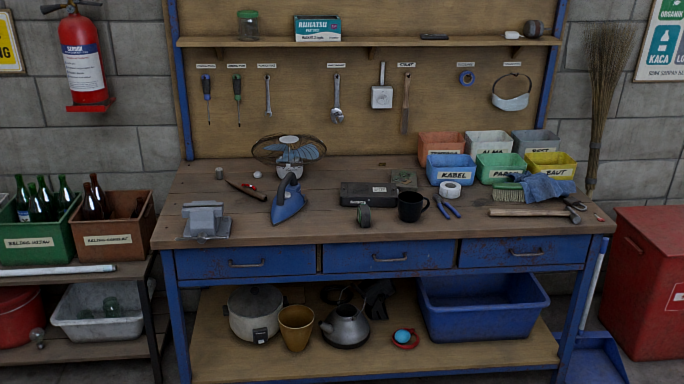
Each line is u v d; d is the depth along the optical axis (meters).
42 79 2.226
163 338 2.448
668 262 2.278
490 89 2.400
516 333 2.385
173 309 1.996
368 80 2.330
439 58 2.316
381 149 2.479
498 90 2.406
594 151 2.455
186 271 1.930
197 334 2.403
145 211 2.255
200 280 1.957
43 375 2.434
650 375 2.500
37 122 2.301
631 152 2.639
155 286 2.549
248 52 2.230
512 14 2.263
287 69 2.276
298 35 2.115
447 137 2.434
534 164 2.222
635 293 2.493
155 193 2.499
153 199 2.512
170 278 1.935
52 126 2.318
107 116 2.318
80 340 2.402
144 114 2.329
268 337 2.350
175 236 1.856
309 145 2.169
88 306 2.583
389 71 2.321
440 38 2.196
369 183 2.133
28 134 2.322
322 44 2.134
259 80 2.285
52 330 2.481
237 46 2.107
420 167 2.378
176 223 1.930
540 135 2.476
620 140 2.604
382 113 2.402
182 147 2.385
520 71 2.376
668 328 2.474
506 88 2.405
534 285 2.412
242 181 2.227
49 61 2.198
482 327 2.342
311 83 2.312
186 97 2.264
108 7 2.128
